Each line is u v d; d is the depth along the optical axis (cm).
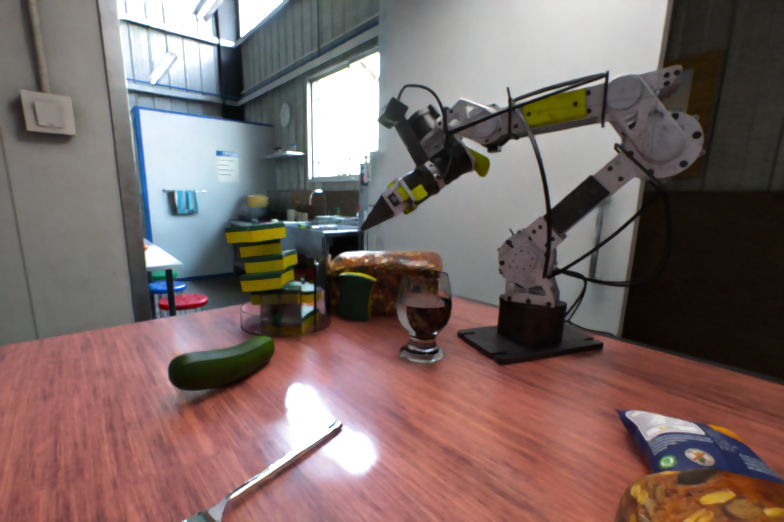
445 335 65.6
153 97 538.8
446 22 121.4
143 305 105.2
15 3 81.0
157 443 35.7
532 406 43.3
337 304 72.3
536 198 105.9
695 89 173.8
